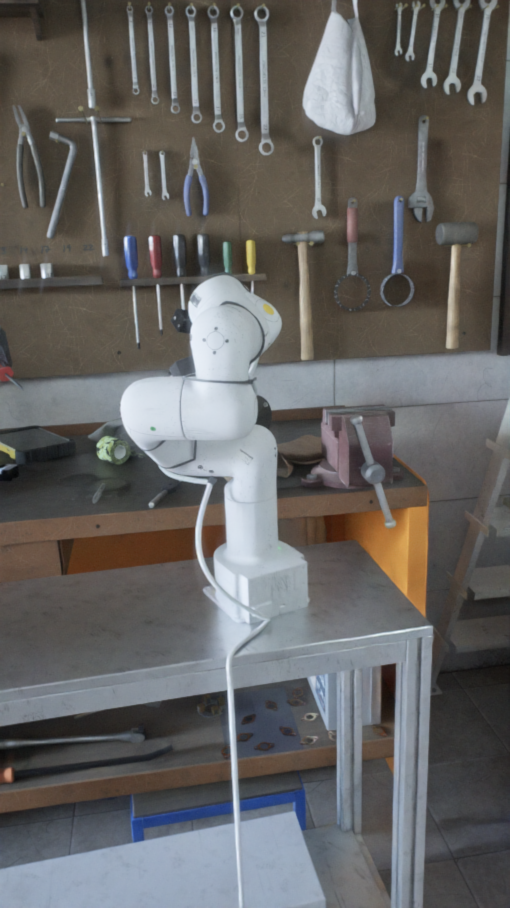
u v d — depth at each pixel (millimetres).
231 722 1003
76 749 1617
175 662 1005
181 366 1153
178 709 1742
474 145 1848
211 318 877
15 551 1352
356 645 1055
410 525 1457
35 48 1634
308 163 1795
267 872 1312
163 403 896
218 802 1589
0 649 1052
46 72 1650
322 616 1113
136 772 1541
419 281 1921
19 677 983
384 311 1928
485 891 1550
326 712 1642
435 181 1857
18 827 1762
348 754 1472
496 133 1849
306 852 1352
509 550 2234
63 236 1750
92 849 1690
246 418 894
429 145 1830
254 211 1805
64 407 1898
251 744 1613
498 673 2306
